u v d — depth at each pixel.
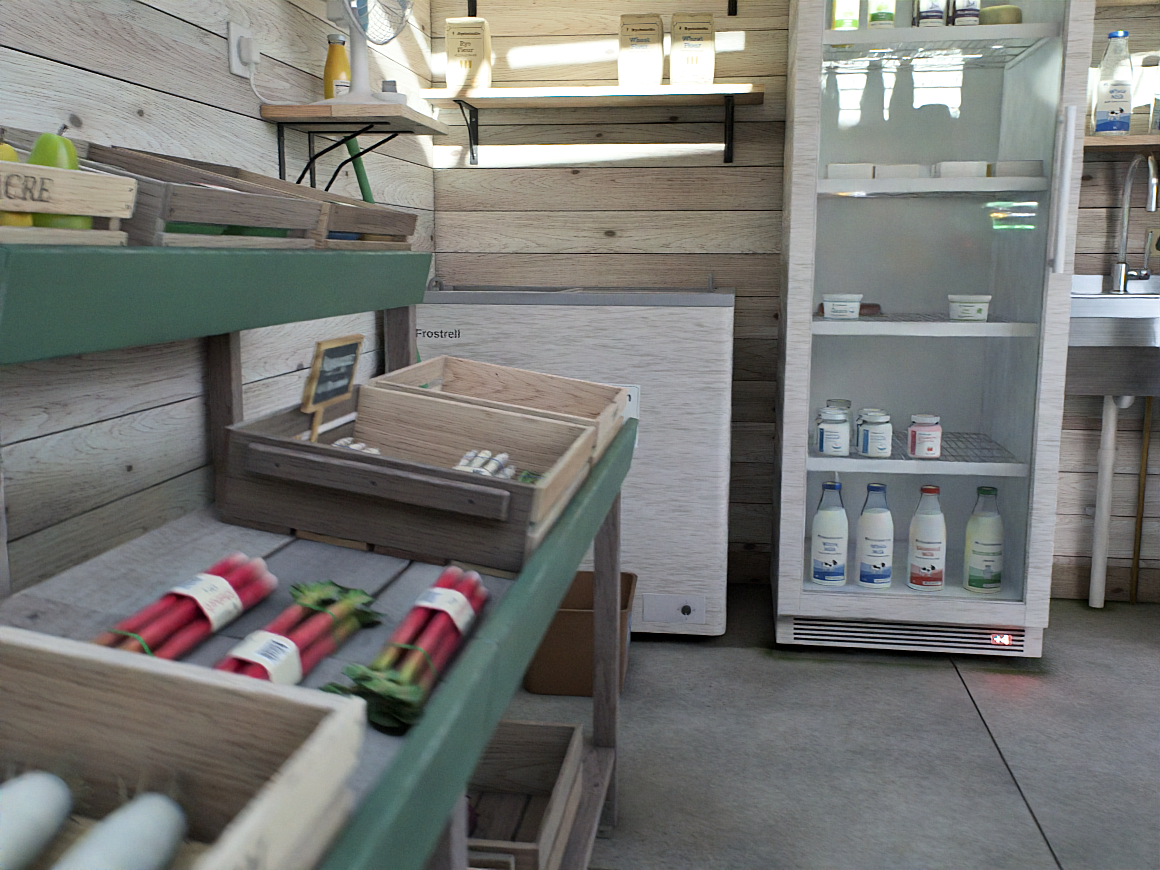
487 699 0.775
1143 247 3.070
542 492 1.017
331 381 1.233
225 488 1.059
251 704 0.528
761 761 2.179
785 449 2.637
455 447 1.390
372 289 1.593
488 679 0.763
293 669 0.729
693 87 2.936
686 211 3.221
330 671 0.778
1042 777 2.126
